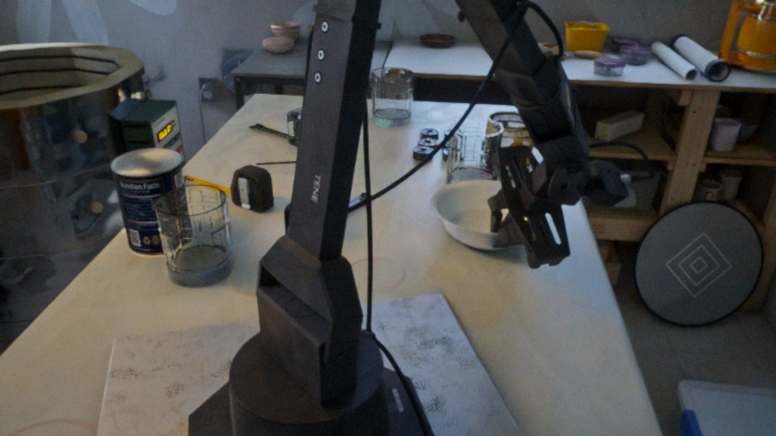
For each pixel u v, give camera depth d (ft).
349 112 1.346
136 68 6.387
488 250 2.791
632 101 8.689
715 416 5.987
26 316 6.239
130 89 6.196
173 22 8.820
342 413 1.518
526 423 1.911
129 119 6.067
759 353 7.518
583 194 2.338
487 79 1.654
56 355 2.145
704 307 7.877
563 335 2.281
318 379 1.500
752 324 8.010
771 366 7.318
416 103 4.564
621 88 8.619
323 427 1.505
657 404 6.768
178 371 2.022
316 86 1.381
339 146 1.364
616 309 2.434
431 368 2.053
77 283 2.521
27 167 5.562
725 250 7.717
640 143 7.684
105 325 2.291
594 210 7.978
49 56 7.199
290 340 1.562
